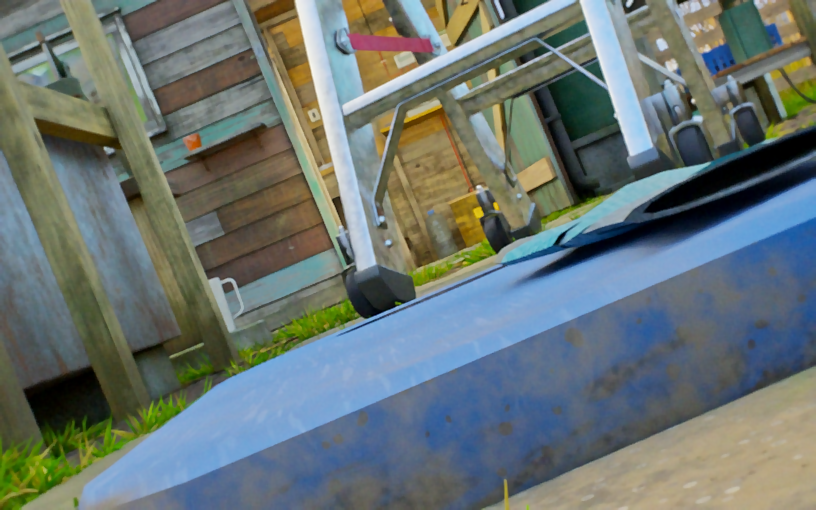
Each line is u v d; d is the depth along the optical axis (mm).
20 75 7349
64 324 1890
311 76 8294
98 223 2261
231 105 5931
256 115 5925
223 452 237
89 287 1759
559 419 237
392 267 1552
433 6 8216
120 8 5960
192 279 2400
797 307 240
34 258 1881
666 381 238
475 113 2063
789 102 8065
